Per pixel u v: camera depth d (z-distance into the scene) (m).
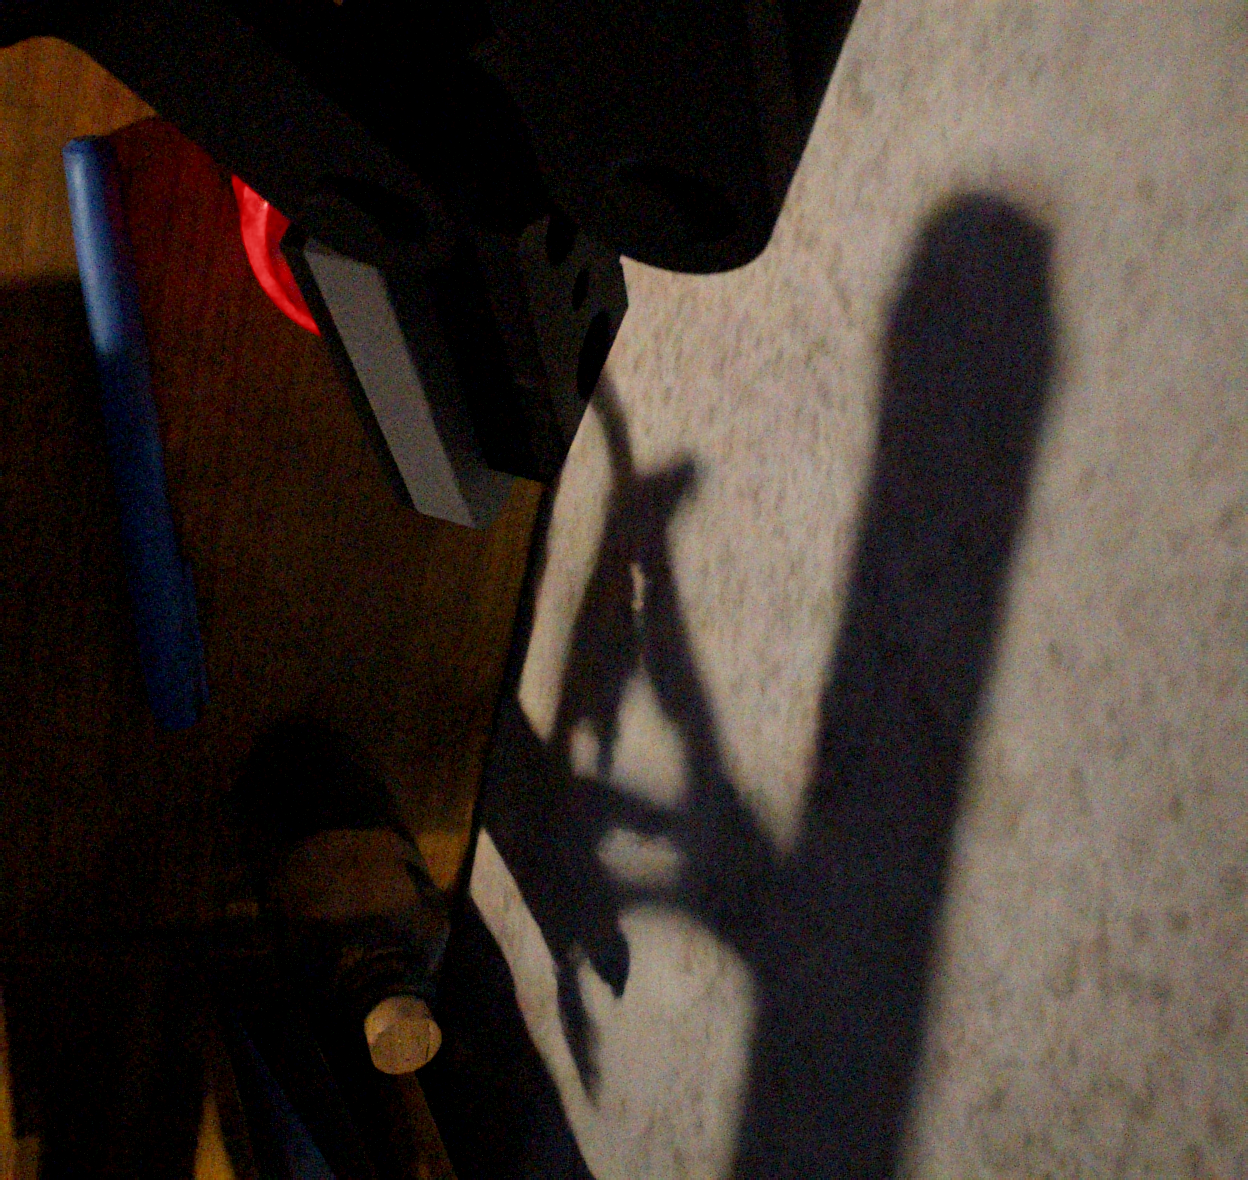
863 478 0.288
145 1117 0.438
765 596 0.317
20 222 0.337
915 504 0.274
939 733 0.265
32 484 0.362
